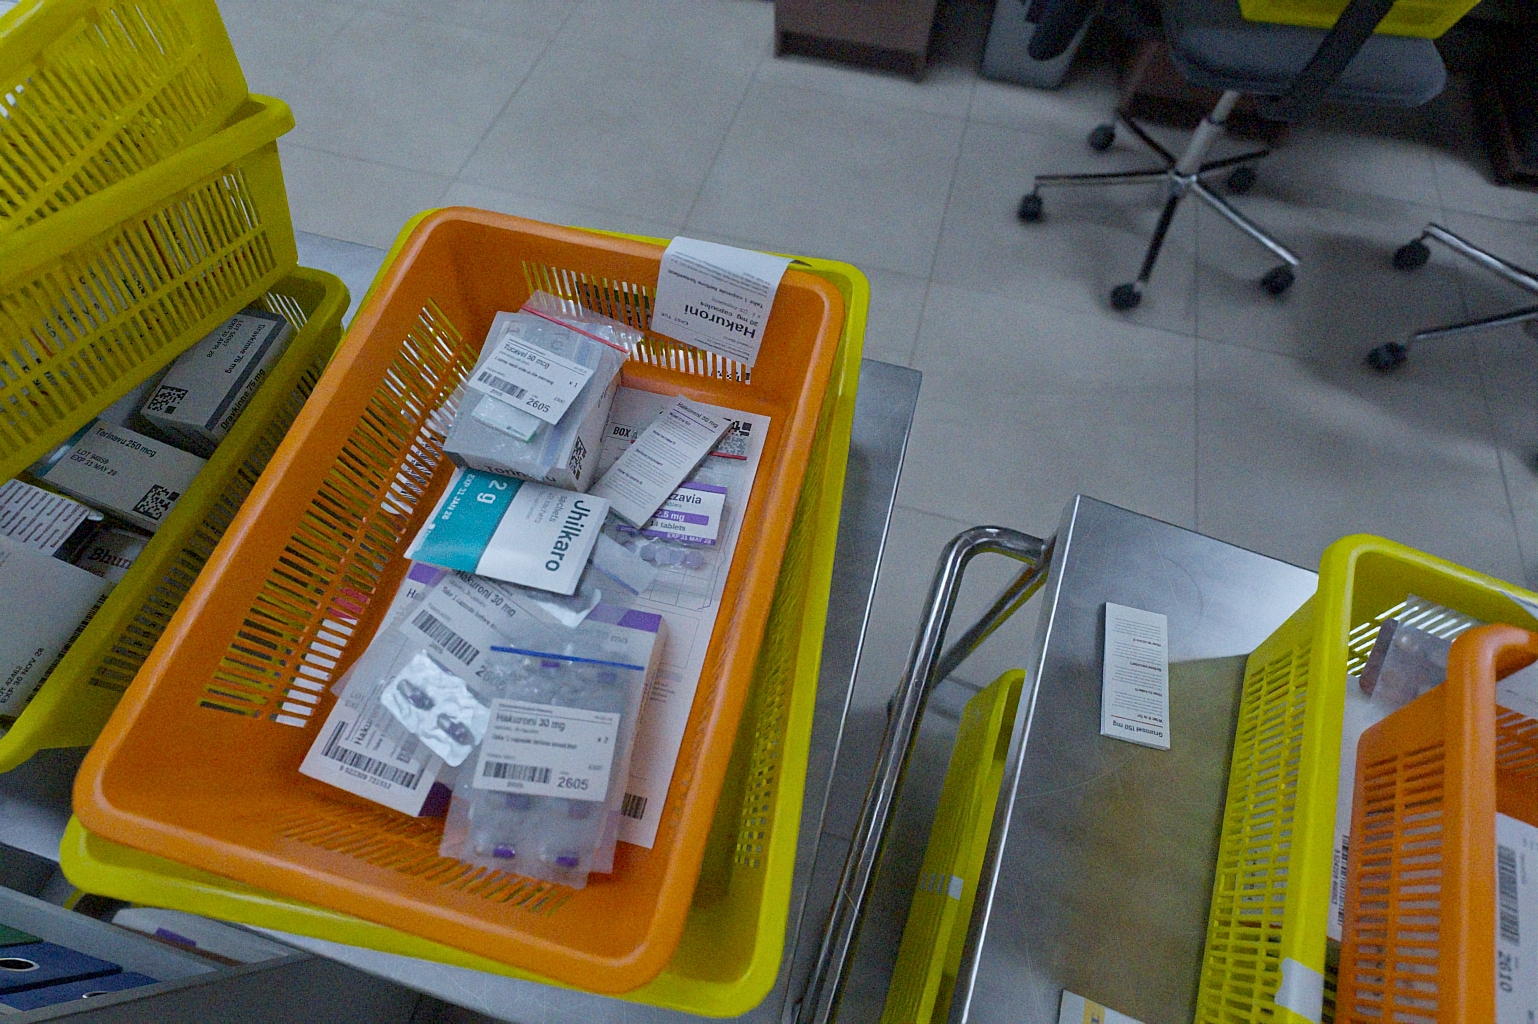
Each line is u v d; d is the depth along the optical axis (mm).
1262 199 1728
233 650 333
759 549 287
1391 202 1730
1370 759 326
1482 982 224
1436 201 1734
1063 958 357
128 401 435
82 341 317
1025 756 400
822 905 1031
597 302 387
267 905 267
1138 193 1730
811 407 314
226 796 287
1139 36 1284
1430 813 292
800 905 365
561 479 357
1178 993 351
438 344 374
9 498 415
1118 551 459
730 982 260
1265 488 1360
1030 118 1854
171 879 271
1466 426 1432
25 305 289
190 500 368
